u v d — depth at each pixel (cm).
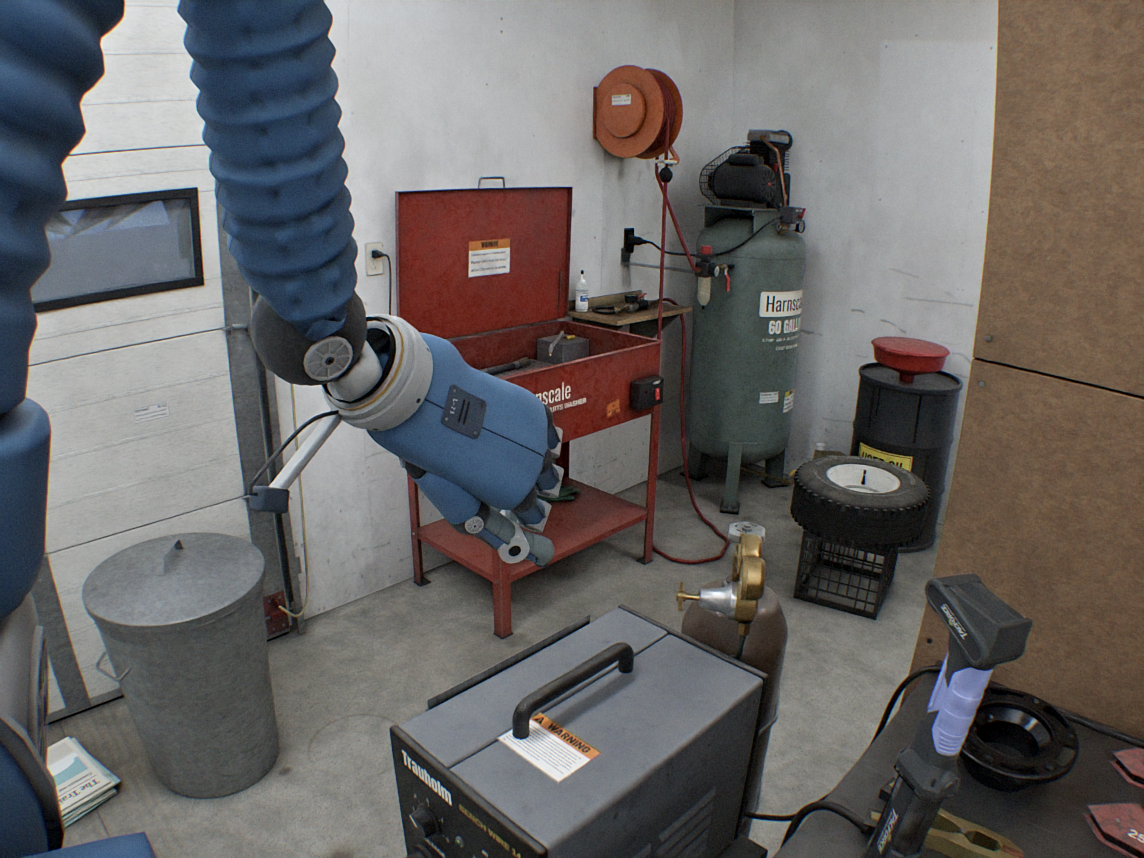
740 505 365.5
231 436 227.1
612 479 374.7
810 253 364.6
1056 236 85.0
